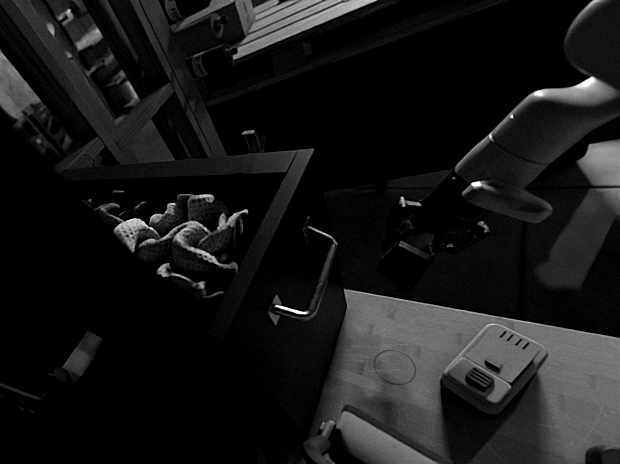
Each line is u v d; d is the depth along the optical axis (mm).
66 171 727
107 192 595
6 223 125
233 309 288
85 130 943
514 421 448
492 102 1386
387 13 1391
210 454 526
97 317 208
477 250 1522
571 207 1461
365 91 1463
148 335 197
